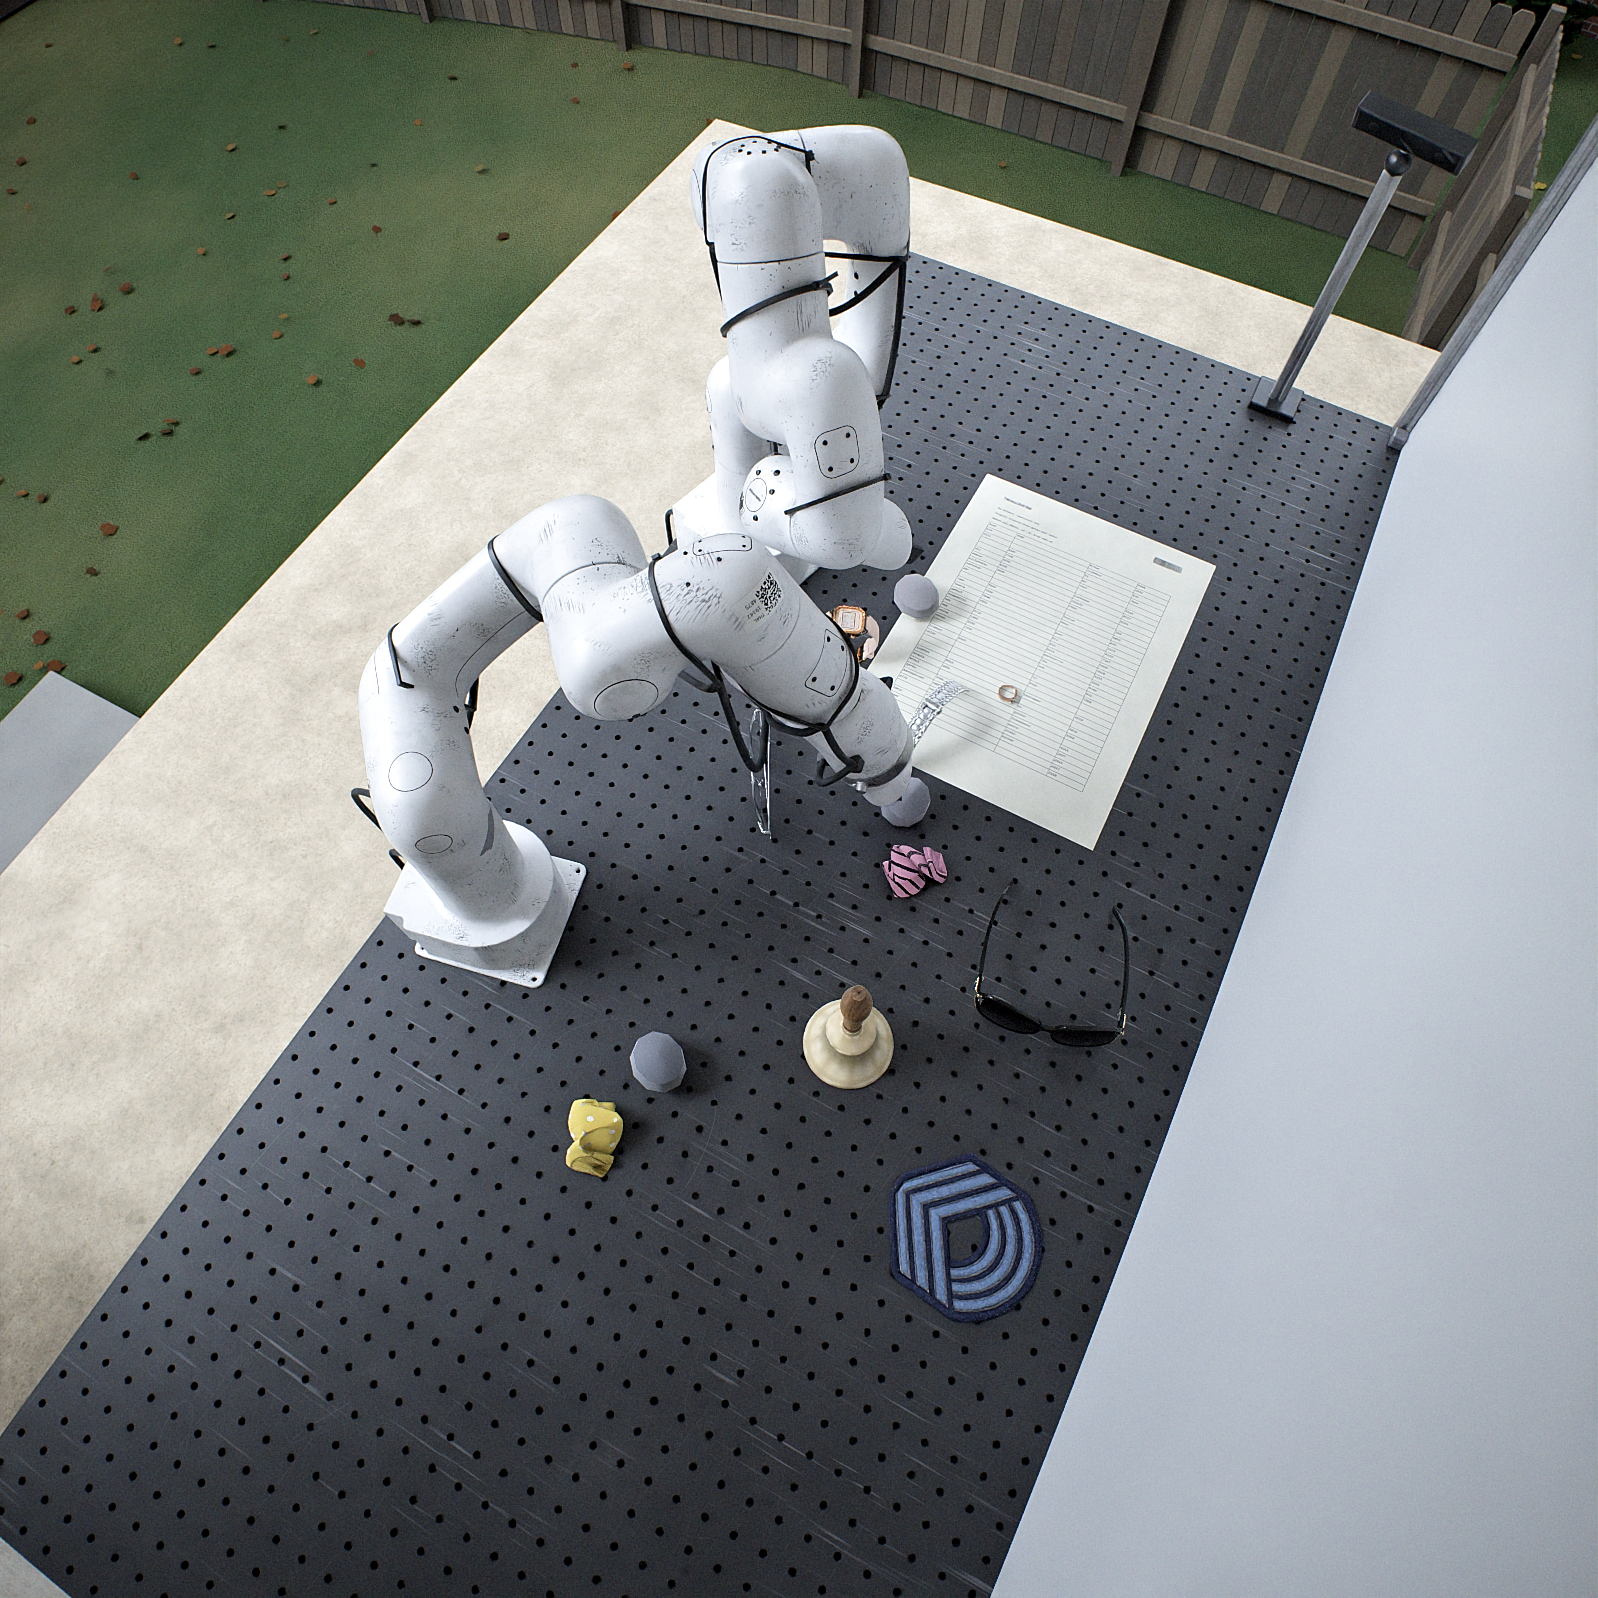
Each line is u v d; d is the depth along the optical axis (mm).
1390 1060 537
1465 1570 306
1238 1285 588
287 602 2126
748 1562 740
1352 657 1041
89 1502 743
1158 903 989
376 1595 723
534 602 734
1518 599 658
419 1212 849
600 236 2704
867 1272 835
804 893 988
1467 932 519
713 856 1004
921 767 1054
